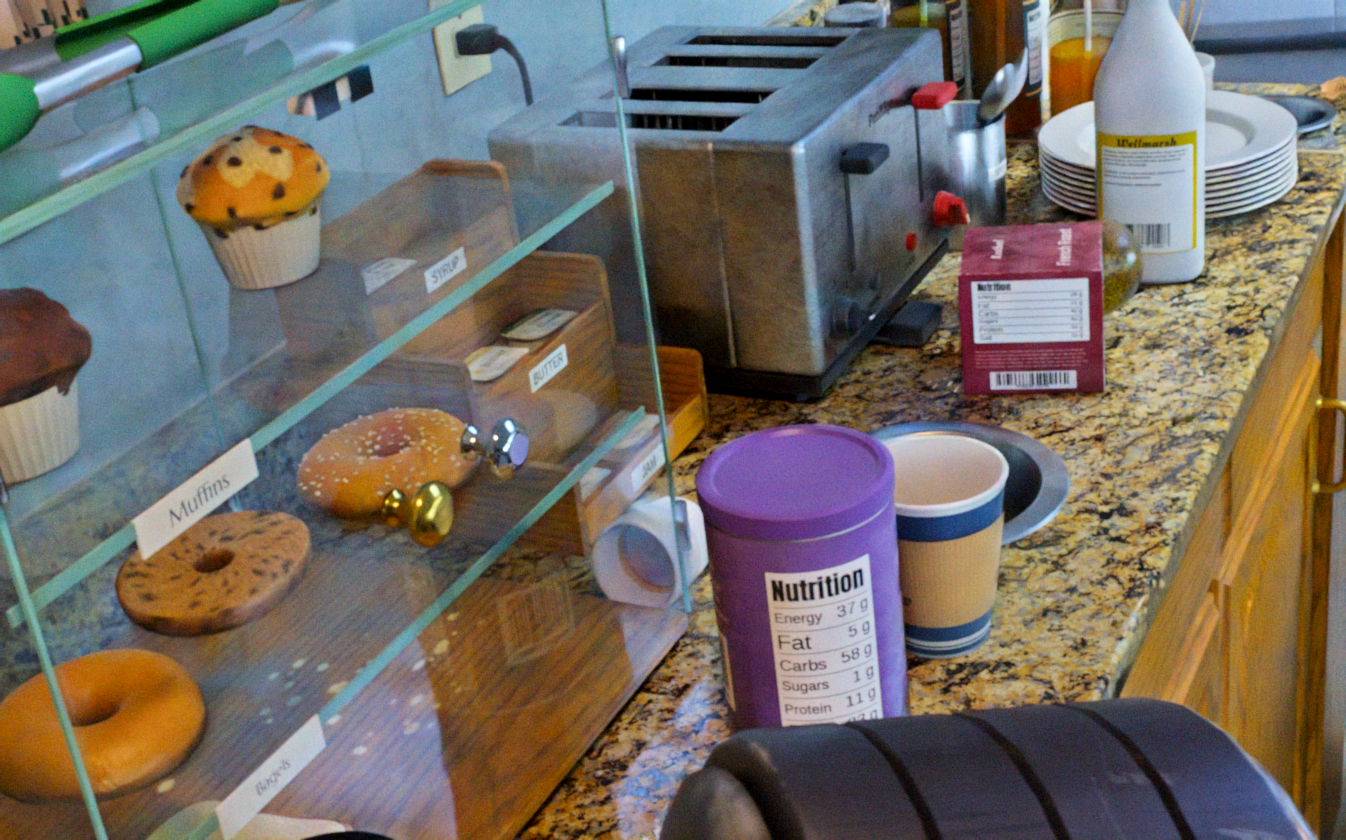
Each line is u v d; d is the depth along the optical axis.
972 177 1.606
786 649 0.942
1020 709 0.313
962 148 1.593
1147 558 1.141
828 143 1.322
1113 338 1.434
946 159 1.553
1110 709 0.307
